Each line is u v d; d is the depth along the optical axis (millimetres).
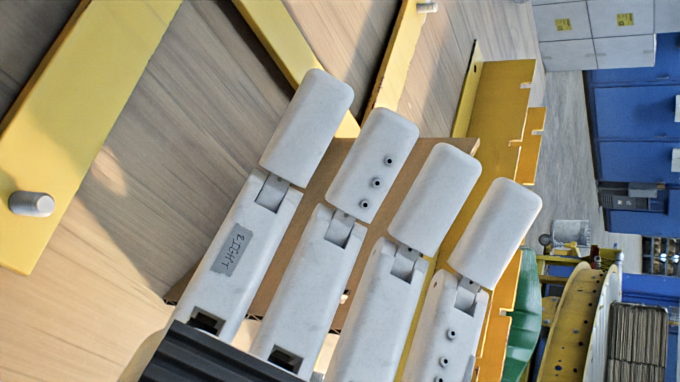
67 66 203
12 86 198
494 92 651
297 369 137
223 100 292
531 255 1360
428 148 326
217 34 286
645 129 8260
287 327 138
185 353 107
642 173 9165
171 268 267
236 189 305
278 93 333
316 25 365
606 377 2636
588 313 2219
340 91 149
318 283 146
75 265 223
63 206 204
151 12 234
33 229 195
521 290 1364
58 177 202
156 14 237
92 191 228
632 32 4046
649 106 7843
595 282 2505
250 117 312
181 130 268
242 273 139
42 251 199
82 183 224
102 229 233
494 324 605
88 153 212
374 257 160
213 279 136
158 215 258
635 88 7626
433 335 153
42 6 206
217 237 142
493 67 670
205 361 108
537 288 1356
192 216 277
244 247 142
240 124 305
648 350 2563
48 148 198
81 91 208
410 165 314
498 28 742
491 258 161
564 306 2286
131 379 105
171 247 266
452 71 595
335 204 154
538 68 976
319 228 152
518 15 833
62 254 218
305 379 125
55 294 216
